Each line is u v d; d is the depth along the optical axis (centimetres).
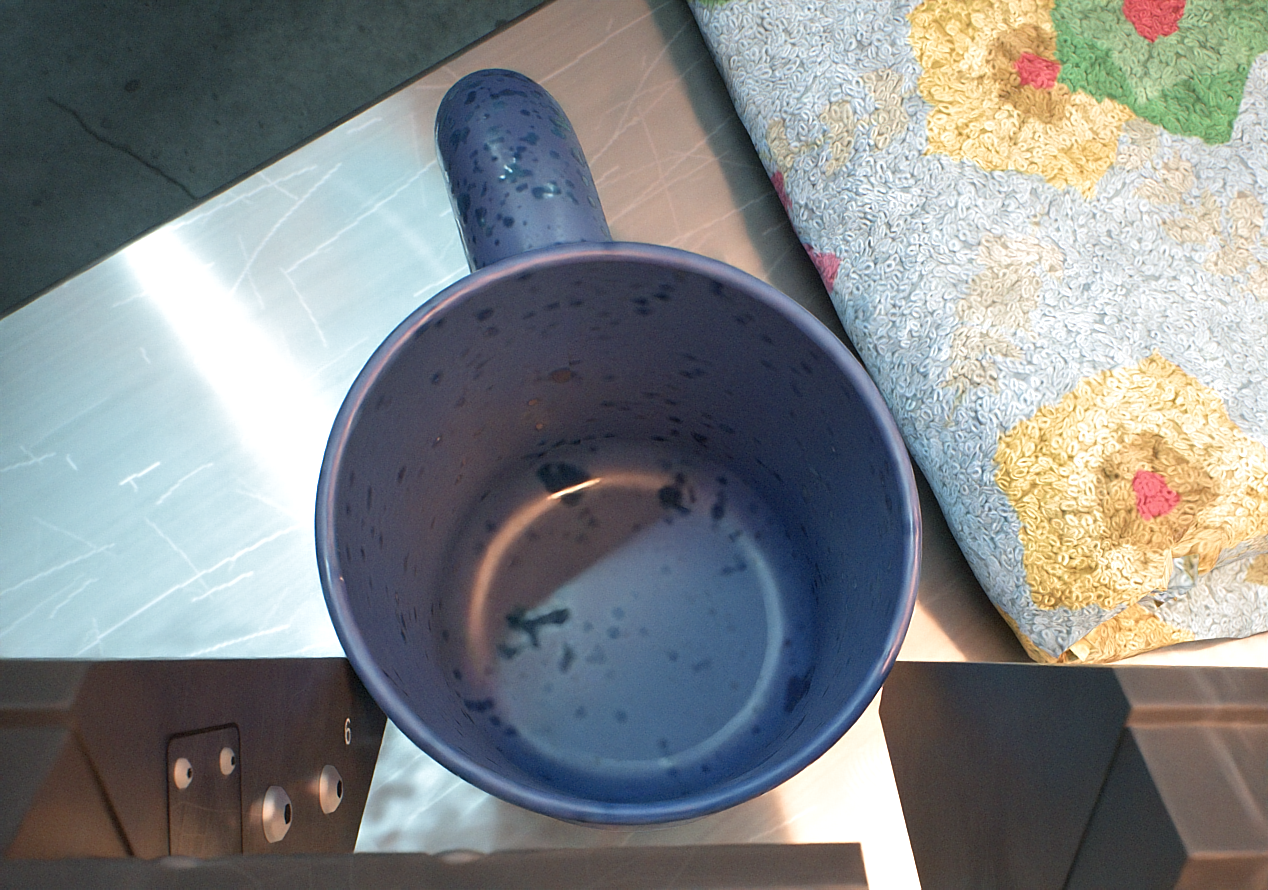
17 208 107.9
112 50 111.2
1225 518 21.9
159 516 22.4
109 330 22.6
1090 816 10.0
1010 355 22.2
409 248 23.9
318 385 23.2
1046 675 11.1
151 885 6.6
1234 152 24.0
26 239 107.7
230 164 112.0
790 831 23.9
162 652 22.1
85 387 22.4
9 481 22.0
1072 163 23.3
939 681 15.0
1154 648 24.9
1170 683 9.4
